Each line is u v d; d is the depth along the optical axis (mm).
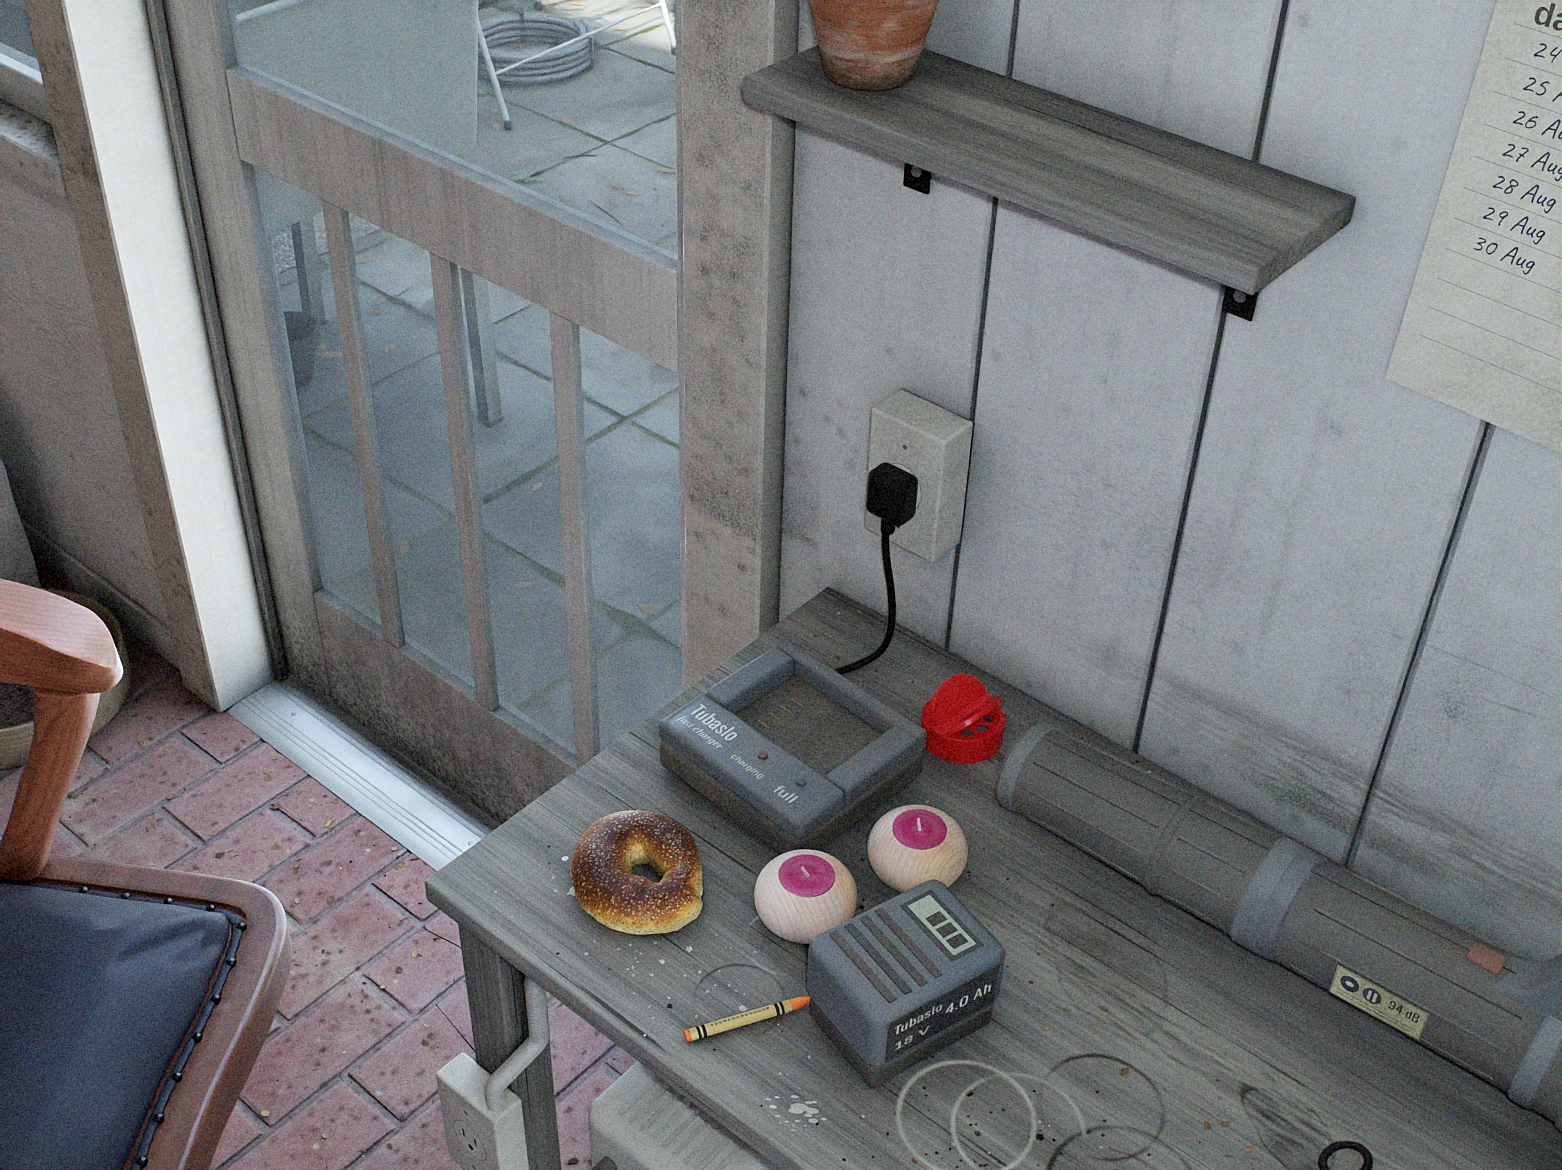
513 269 1797
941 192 1268
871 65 1139
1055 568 1367
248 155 2028
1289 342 1137
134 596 2639
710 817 1332
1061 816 1238
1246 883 1166
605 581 1983
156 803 2424
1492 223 1008
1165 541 1283
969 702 1402
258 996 1563
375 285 2011
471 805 2433
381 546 2254
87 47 1960
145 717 2556
